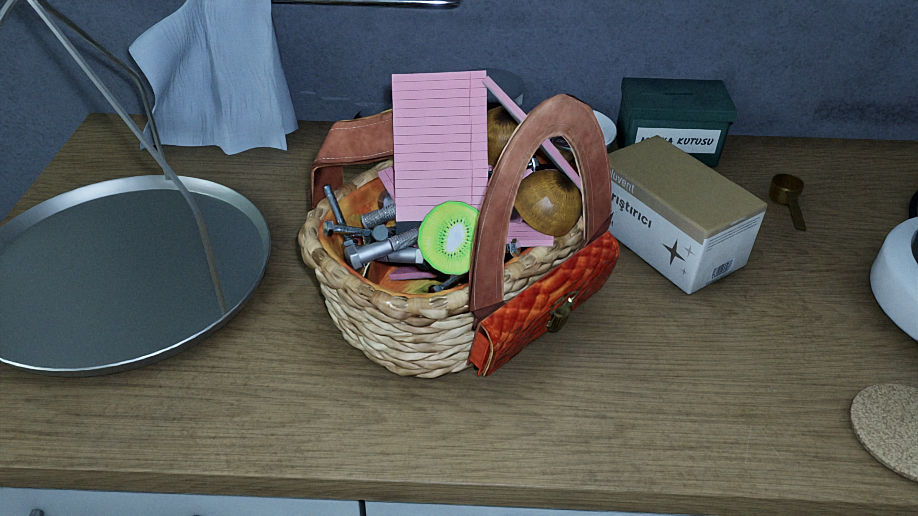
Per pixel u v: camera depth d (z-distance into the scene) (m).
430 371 0.604
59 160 0.838
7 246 0.720
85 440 0.559
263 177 0.821
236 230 0.745
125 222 0.752
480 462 0.550
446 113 0.593
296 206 0.782
